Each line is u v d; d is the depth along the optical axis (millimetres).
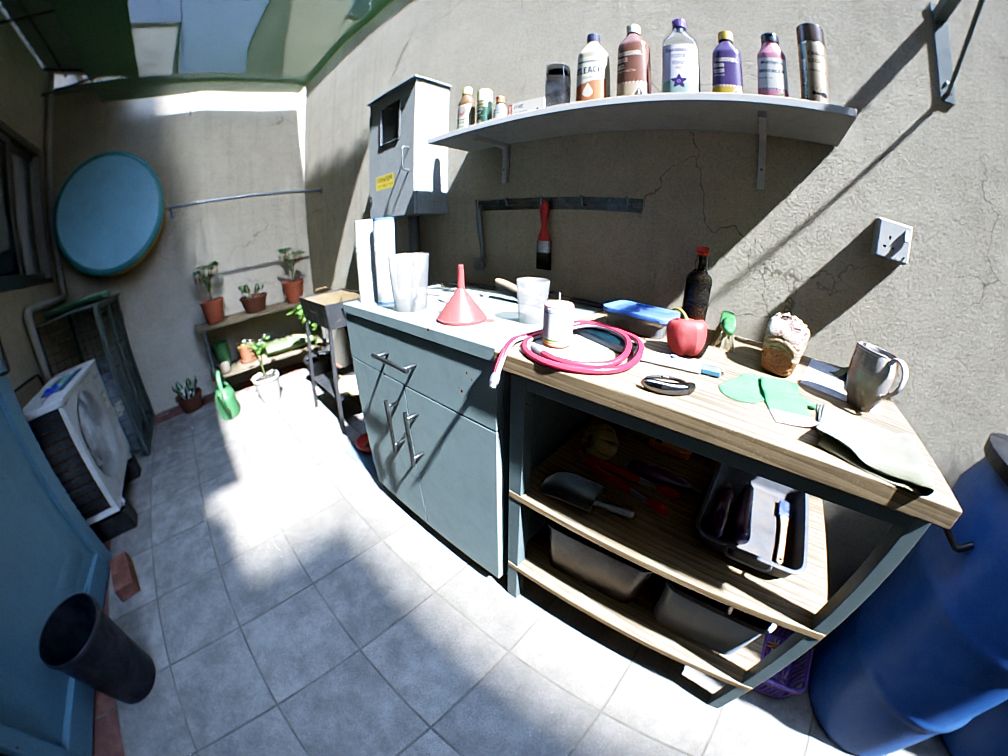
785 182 547
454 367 682
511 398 625
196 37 614
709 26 472
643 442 894
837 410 377
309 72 1398
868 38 245
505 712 581
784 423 360
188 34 565
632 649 731
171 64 689
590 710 579
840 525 651
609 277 932
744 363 560
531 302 940
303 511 1144
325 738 442
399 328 767
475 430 706
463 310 708
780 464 323
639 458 828
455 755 468
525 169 972
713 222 697
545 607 876
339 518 1141
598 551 665
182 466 1231
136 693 288
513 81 865
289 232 2165
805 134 445
